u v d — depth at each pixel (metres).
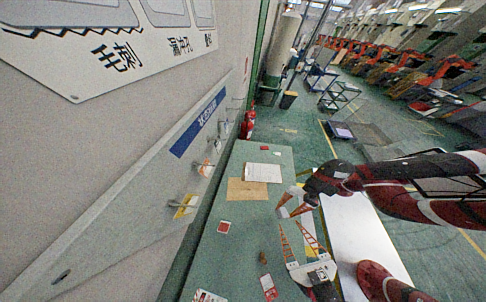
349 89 2.798
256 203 0.728
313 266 0.297
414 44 6.529
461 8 4.222
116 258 0.139
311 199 0.353
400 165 0.356
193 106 0.252
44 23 0.068
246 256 0.559
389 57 7.762
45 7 0.067
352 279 0.528
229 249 0.568
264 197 0.756
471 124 3.886
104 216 0.114
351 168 0.354
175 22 0.156
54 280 0.089
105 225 0.117
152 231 0.195
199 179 0.366
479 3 4.230
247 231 0.626
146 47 0.127
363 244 0.624
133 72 0.120
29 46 0.065
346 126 2.782
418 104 4.061
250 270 0.529
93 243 0.111
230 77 0.436
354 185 0.697
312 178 0.409
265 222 0.664
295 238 0.630
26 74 0.067
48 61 0.072
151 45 0.132
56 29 0.072
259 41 1.282
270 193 0.782
